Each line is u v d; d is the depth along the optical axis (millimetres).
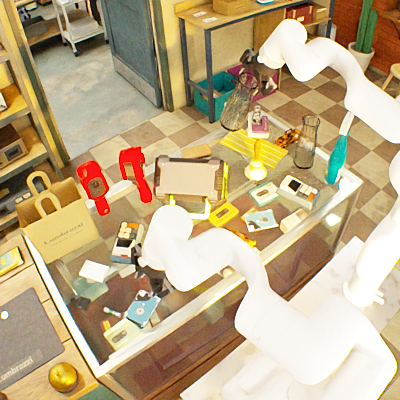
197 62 3061
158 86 3116
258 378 728
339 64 830
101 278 1087
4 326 990
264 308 518
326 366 454
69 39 4088
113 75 3758
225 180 1199
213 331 1448
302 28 798
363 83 736
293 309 519
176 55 2879
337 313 489
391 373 492
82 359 928
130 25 2923
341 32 3792
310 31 3716
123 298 1567
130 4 2691
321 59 797
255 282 557
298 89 3382
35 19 4414
